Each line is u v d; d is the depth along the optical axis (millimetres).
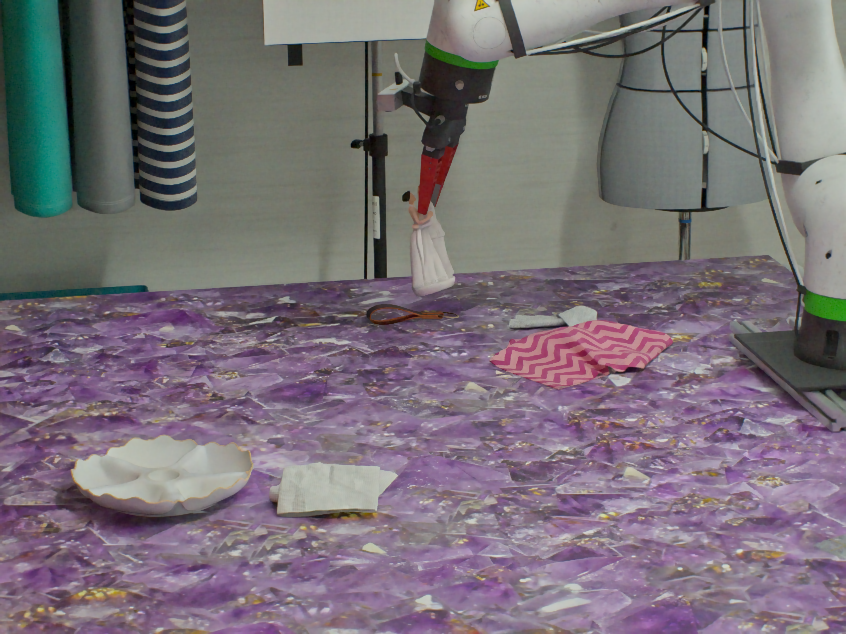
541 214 4426
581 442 2695
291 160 4296
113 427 2771
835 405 2729
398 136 4324
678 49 3873
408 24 3488
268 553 2357
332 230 4351
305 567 2318
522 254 4442
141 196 3807
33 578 2297
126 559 2345
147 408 2843
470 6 2732
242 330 3189
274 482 2570
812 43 2939
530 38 2746
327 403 2855
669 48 3874
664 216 4478
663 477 2572
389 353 3069
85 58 3665
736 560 2323
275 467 2620
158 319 3250
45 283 4270
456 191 4378
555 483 2556
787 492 2519
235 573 2304
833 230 2818
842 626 2156
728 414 2793
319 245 4355
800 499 2497
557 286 3406
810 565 2308
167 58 3667
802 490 2525
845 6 4428
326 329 3189
